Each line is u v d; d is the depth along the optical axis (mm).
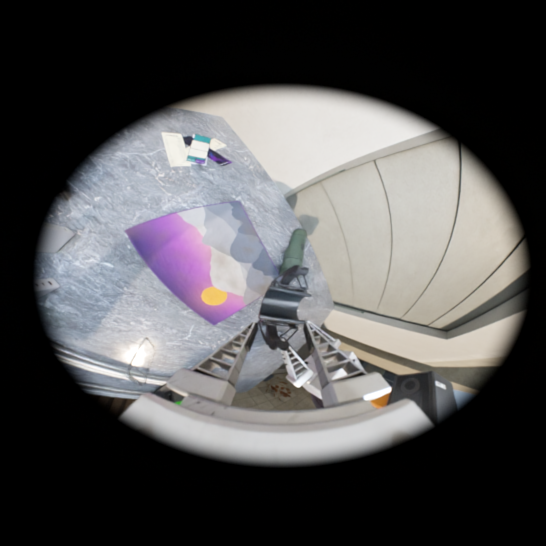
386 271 648
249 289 379
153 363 150
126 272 134
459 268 224
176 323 227
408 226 340
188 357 238
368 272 778
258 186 307
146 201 121
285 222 430
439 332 432
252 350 429
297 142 194
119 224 97
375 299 932
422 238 323
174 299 226
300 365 82
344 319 1474
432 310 471
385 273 666
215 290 302
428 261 364
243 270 354
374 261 668
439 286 365
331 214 609
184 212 197
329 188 448
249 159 235
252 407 650
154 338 175
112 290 109
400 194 251
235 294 348
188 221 212
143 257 159
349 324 1508
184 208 194
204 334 285
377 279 759
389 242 491
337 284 1196
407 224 337
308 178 362
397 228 393
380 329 1012
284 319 75
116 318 110
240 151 197
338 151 179
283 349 59
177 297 230
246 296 376
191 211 208
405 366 981
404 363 1050
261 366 491
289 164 324
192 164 141
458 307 278
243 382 412
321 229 767
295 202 678
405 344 828
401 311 754
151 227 154
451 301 319
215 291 303
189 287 251
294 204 699
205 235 254
